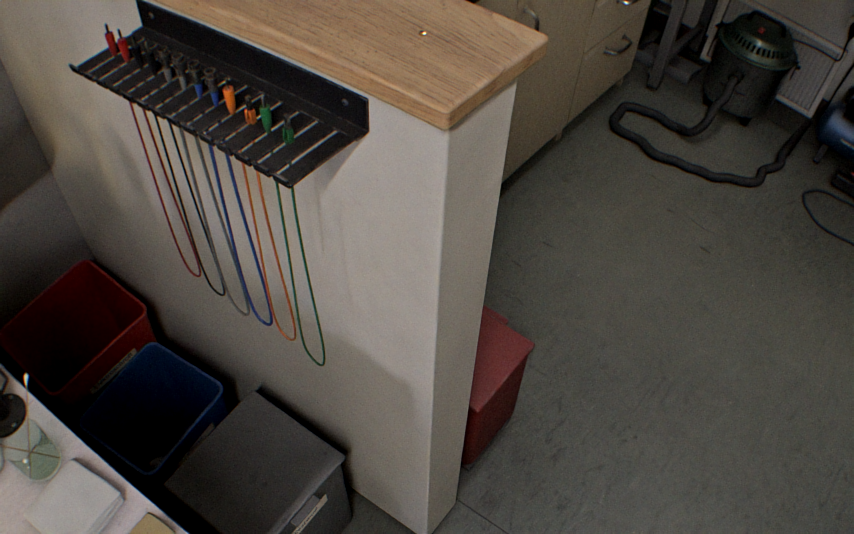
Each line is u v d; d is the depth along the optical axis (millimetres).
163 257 1335
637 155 2379
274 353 1369
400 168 727
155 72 711
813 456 1956
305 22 631
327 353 1216
